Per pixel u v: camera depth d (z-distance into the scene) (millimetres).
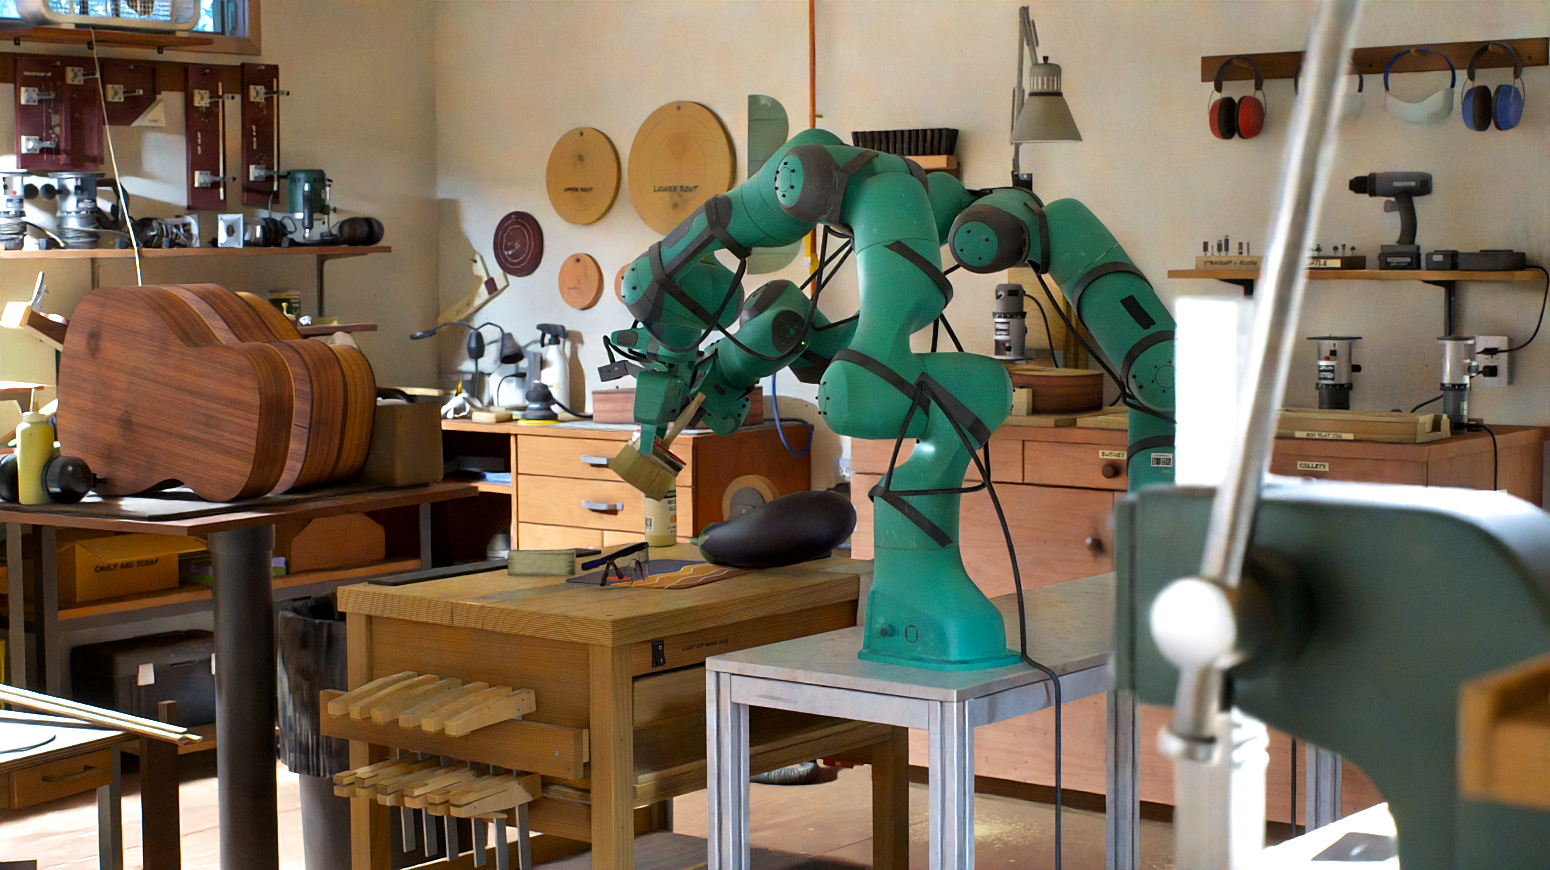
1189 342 994
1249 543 925
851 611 3859
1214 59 5969
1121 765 4038
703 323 3699
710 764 3273
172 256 6943
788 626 3741
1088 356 6277
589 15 7255
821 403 3230
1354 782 5222
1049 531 5652
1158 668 988
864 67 6652
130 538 6302
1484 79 5587
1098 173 6224
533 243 7421
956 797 3034
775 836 5554
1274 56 5871
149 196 6875
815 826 5644
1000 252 3712
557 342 7305
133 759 6428
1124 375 3699
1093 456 5567
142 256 6562
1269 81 5916
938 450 3237
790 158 3359
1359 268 5699
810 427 6770
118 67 6733
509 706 3479
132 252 6536
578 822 3503
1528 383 5569
